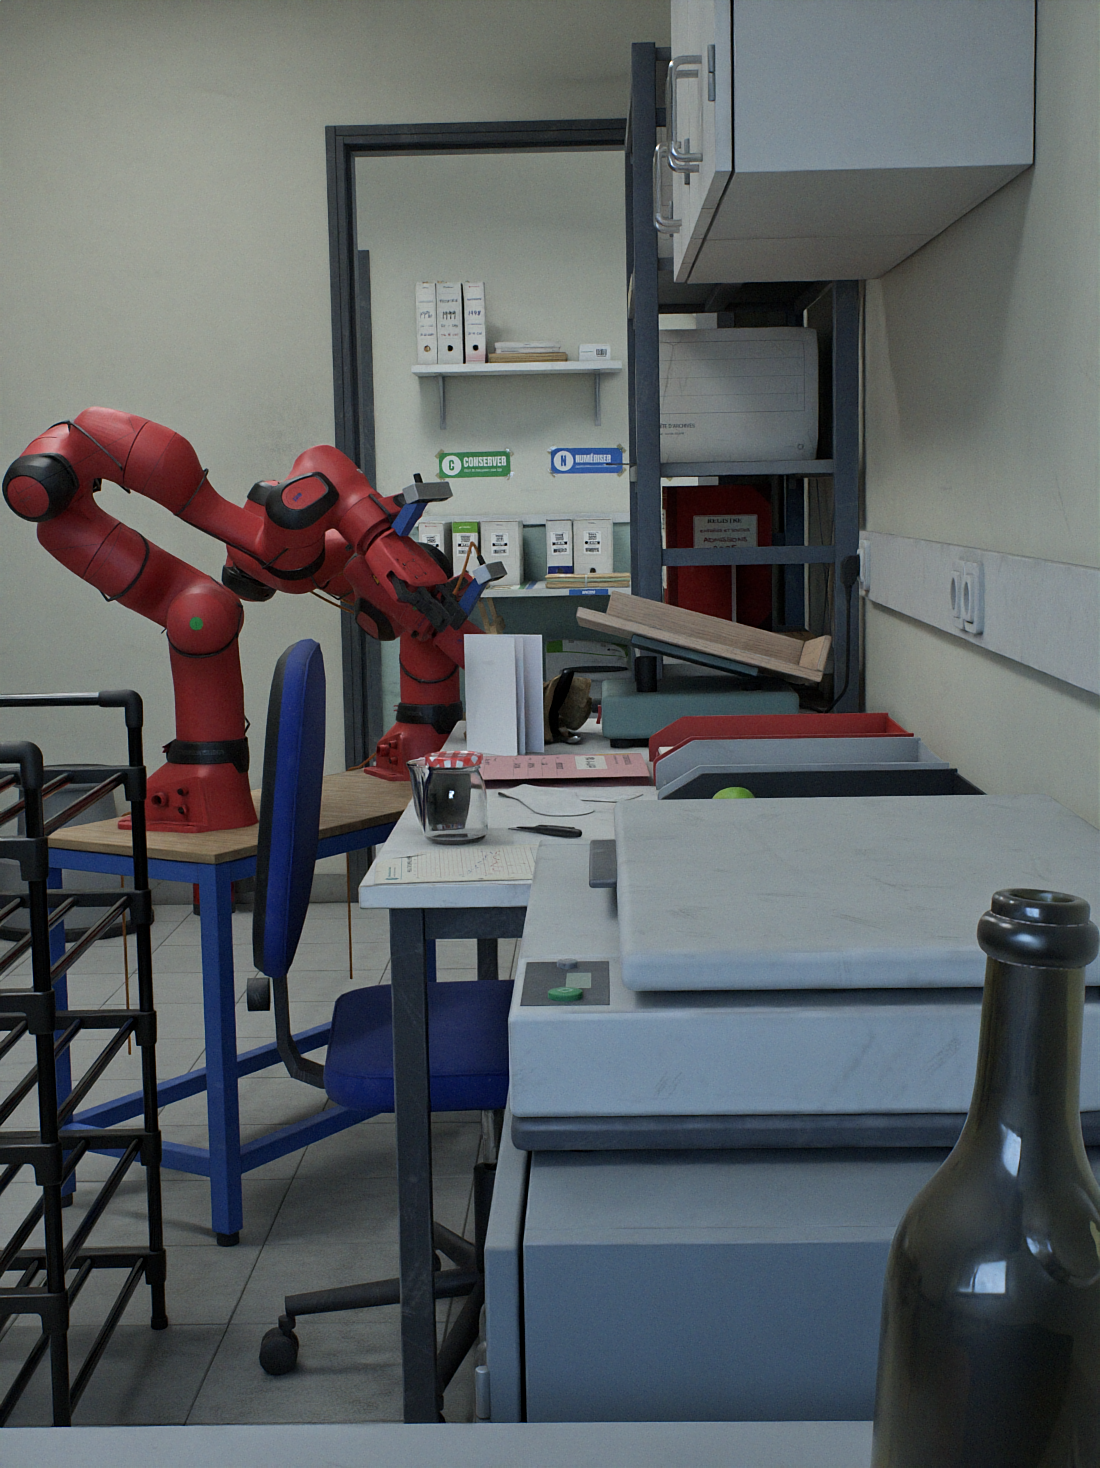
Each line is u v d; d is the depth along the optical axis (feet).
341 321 18.474
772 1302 3.833
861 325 11.886
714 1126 4.237
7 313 18.582
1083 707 6.553
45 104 18.360
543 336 28.236
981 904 4.613
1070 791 6.755
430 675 12.530
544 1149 4.259
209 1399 8.702
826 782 7.943
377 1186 11.301
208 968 10.291
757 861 5.188
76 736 19.013
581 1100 4.236
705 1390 3.856
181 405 18.635
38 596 18.872
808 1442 3.162
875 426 11.352
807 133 7.154
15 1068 13.787
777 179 7.360
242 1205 11.048
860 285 11.905
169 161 18.387
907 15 7.099
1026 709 7.432
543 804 8.604
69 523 10.754
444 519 28.510
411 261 28.167
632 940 4.322
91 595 18.858
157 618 11.039
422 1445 3.177
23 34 18.295
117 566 10.768
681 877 4.997
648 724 10.426
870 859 5.185
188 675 10.813
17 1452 3.185
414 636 10.926
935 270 9.274
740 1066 4.219
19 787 17.778
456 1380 8.833
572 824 8.137
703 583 14.394
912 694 10.153
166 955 17.059
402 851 7.608
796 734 9.899
